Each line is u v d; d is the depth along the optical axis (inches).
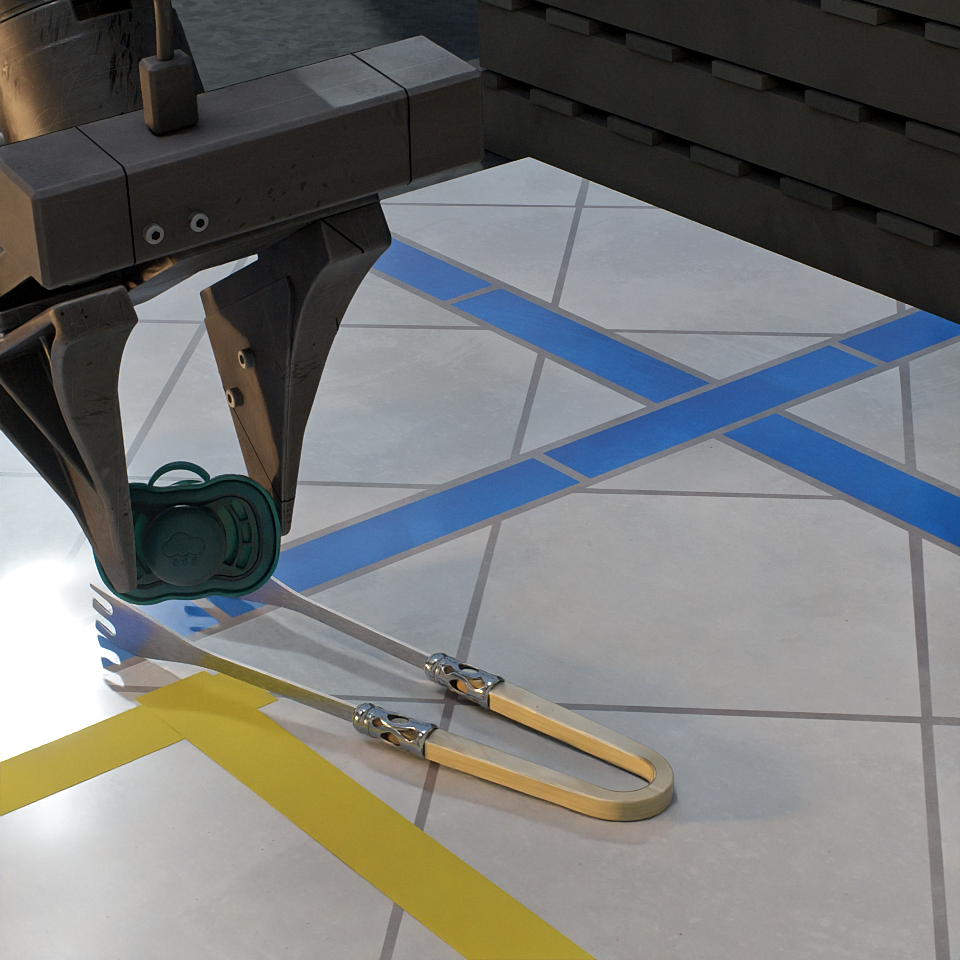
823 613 37.17
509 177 55.08
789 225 132.98
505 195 54.04
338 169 23.83
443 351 46.50
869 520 39.81
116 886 31.54
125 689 35.87
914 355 45.60
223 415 44.26
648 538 39.51
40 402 27.12
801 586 37.94
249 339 28.01
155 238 22.93
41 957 30.28
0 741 34.73
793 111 129.99
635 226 52.07
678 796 32.93
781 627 36.84
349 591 38.27
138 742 34.56
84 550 39.79
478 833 32.31
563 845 32.01
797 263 49.88
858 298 48.13
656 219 52.40
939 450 42.01
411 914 30.77
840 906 30.65
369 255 26.04
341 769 33.79
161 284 27.03
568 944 30.12
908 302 127.44
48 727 35.02
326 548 39.57
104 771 33.93
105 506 27.04
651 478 41.42
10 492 41.76
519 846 32.02
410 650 35.77
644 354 46.06
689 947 30.01
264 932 30.57
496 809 32.79
